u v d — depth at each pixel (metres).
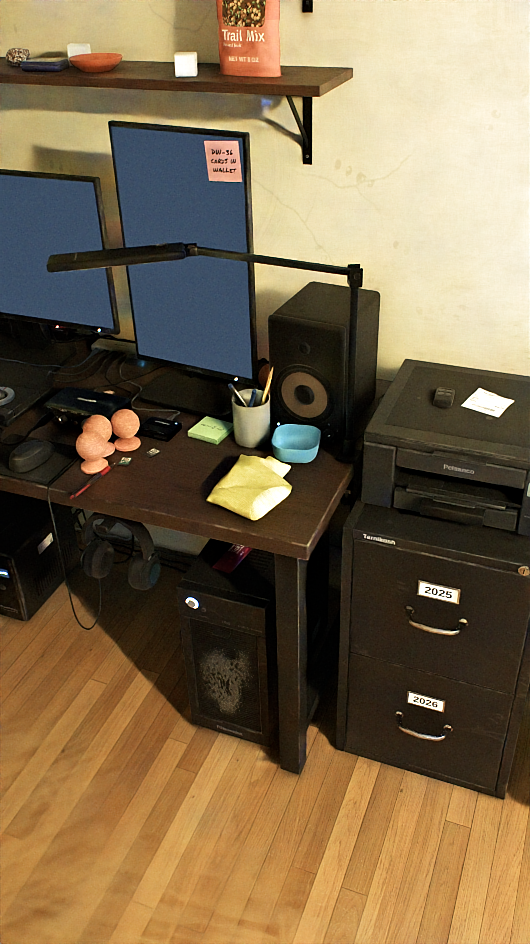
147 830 1.865
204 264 1.783
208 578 1.854
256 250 2.038
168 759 2.020
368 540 1.648
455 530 1.635
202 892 1.744
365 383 1.846
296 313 1.710
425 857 1.795
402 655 1.780
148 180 1.741
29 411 1.951
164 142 1.678
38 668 2.276
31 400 1.947
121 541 2.727
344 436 1.803
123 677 2.241
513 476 1.548
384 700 1.875
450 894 1.727
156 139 1.683
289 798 1.923
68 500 1.685
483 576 1.591
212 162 1.649
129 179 1.762
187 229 1.758
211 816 1.889
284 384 1.772
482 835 1.834
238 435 1.787
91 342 2.257
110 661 2.290
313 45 1.742
